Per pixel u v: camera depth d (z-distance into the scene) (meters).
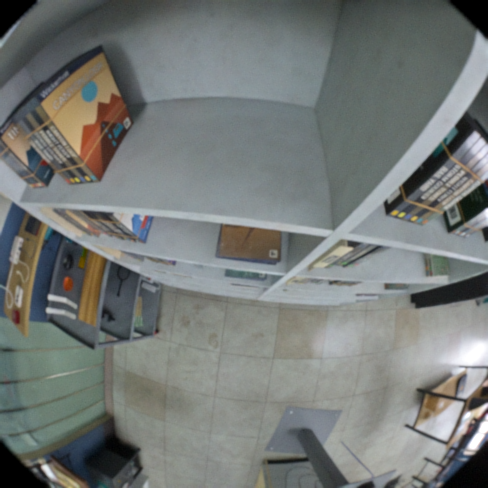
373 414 1.025
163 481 0.704
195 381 1.220
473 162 0.078
